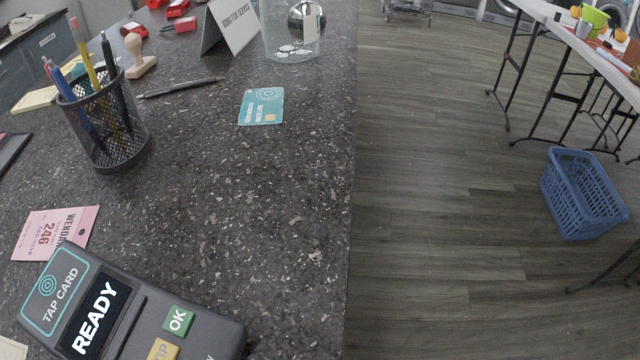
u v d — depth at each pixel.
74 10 1.984
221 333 0.170
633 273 0.918
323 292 0.216
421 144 1.747
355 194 1.489
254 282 0.221
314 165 0.306
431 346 0.983
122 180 0.294
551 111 2.091
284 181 0.292
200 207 0.270
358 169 1.605
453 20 3.585
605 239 1.233
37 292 0.154
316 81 0.423
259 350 0.186
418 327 1.038
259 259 0.235
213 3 0.439
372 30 3.077
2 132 0.359
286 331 0.196
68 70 0.529
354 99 0.390
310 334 0.195
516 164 1.639
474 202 1.444
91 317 0.155
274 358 0.183
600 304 0.992
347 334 1.032
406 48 2.747
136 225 0.255
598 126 1.860
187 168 0.305
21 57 1.235
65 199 0.275
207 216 0.263
